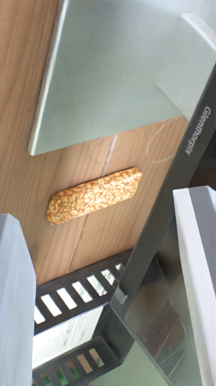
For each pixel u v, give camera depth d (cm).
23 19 47.5
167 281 59.7
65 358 101.6
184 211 12.0
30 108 55.1
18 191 63.0
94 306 79.6
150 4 53.1
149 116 65.4
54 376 98.9
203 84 55.5
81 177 68.0
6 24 46.8
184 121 72.4
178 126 72.4
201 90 55.9
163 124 70.2
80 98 56.6
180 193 12.5
